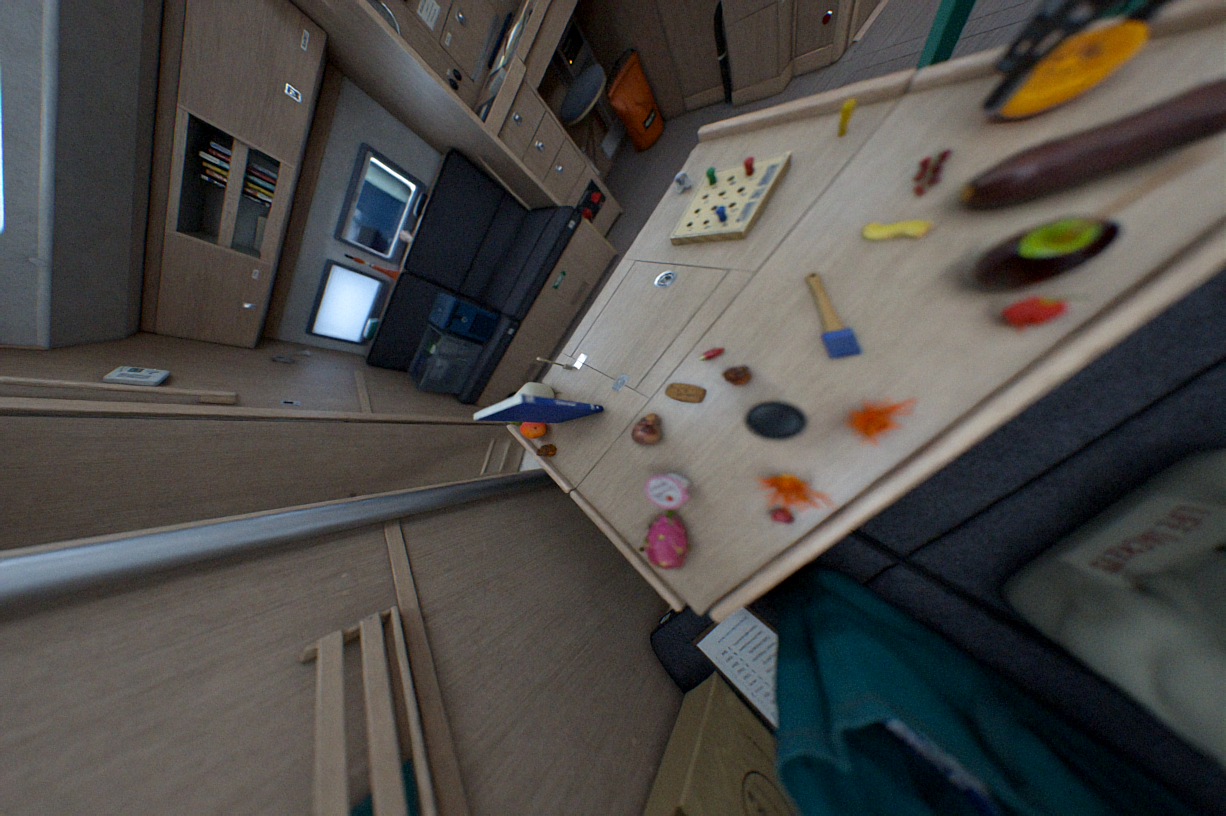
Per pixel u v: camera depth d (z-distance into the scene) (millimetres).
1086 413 366
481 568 709
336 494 1095
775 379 388
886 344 322
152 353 951
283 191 1023
